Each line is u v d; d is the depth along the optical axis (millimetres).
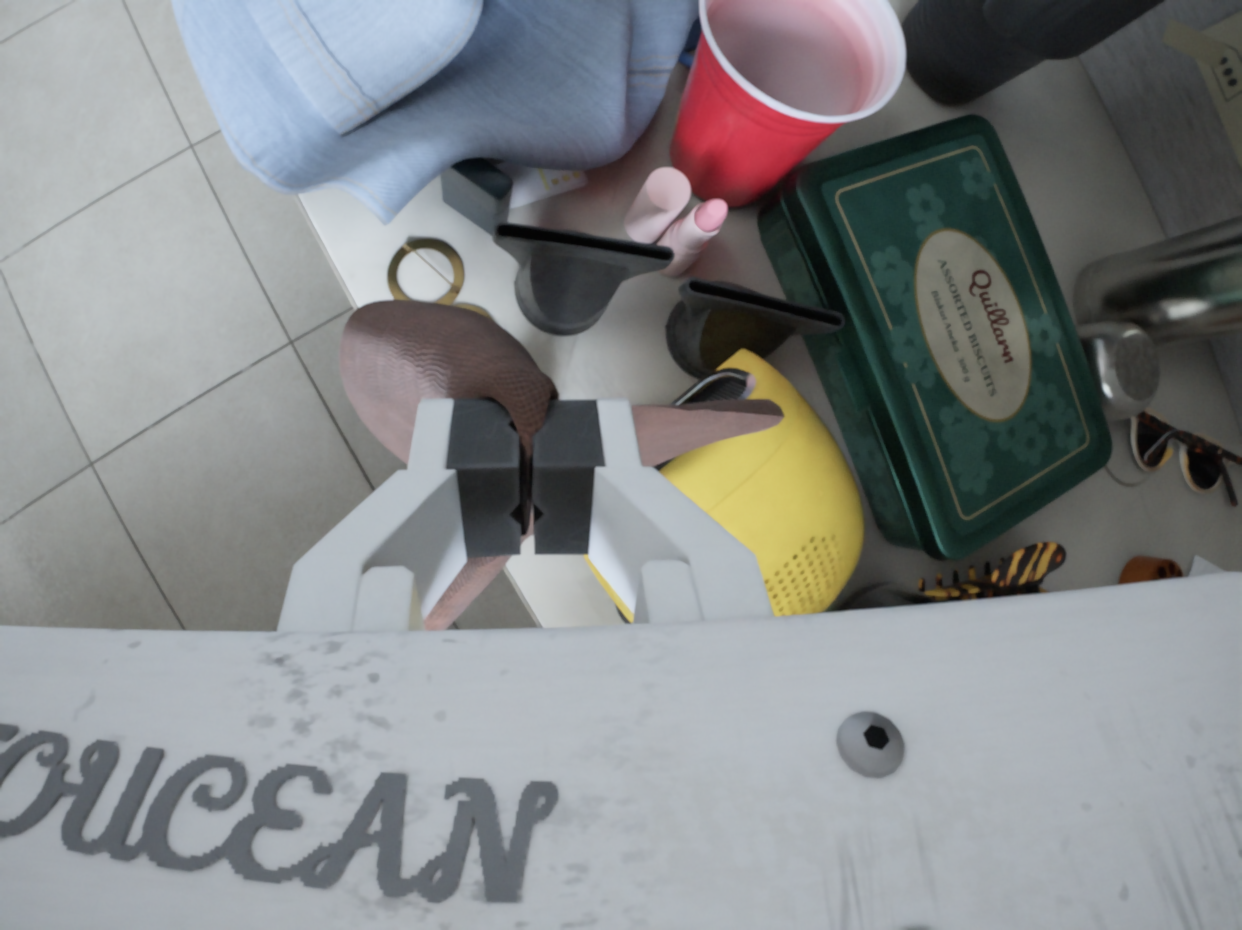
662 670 60
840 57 312
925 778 54
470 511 95
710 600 75
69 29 1006
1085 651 64
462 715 55
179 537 1058
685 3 357
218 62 329
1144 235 460
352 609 70
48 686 51
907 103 415
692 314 332
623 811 50
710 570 78
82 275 1022
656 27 359
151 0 1038
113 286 1034
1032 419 359
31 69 993
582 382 370
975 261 352
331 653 59
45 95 1000
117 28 1026
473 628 1158
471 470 90
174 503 1057
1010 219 358
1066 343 366
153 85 1043
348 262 345
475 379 105
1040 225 437
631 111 359
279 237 1094
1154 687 61
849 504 289
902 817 51
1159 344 399
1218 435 476
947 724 57
